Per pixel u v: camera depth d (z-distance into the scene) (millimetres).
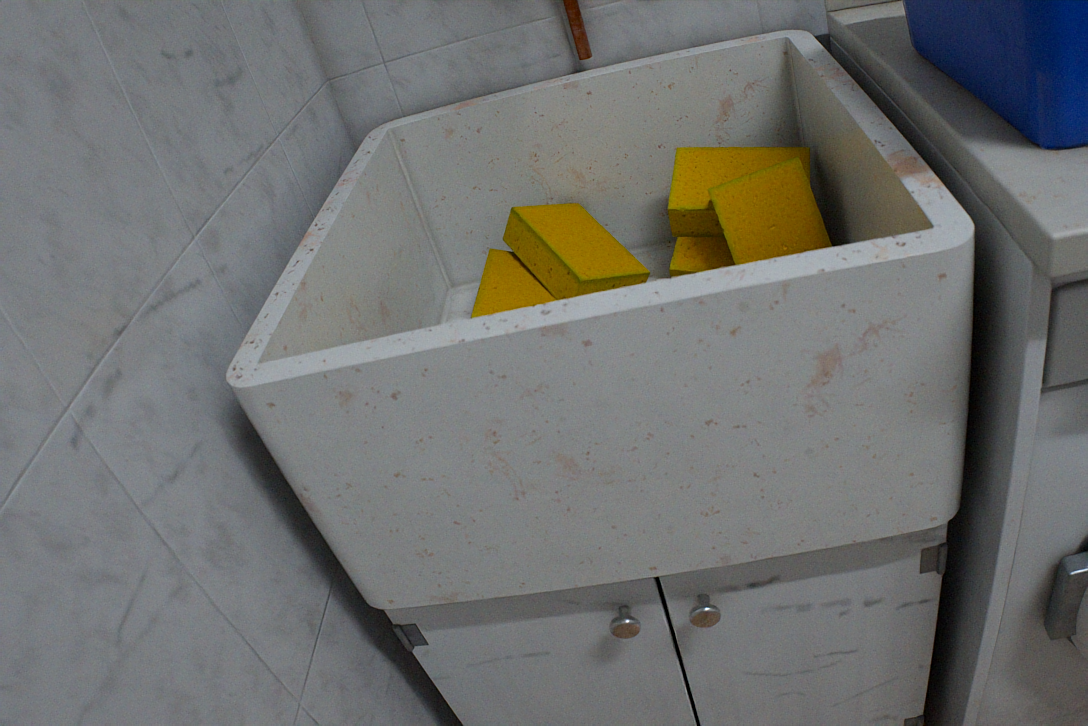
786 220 907
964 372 616
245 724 653
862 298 572
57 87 558
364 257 948
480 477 695
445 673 926
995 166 556
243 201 829
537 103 1073
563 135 1099
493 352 616
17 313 495
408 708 980
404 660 1002
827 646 868
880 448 657
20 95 516
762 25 1028
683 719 969
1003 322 591
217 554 676
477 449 676
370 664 910
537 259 1065
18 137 512
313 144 1023
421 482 702
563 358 617
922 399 624
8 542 452
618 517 716
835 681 912
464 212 1176
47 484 497
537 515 719
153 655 564
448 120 1092
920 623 841
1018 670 865
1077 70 505
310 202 990
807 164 986
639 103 1066
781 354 605
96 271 585
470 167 1133
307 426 670
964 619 836
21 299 501
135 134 655
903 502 694
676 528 722
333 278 854
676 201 1001
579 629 859
